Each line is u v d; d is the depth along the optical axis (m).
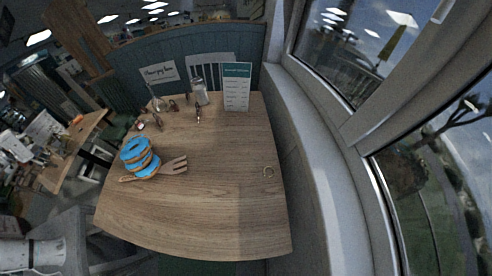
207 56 0.616
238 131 0.385
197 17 4.427
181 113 0.429
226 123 0.404
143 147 0.208
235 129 0.390
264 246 0.195
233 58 0.646
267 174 0.302
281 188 0.280
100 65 0.470
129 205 0.206
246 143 0.358
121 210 0.191
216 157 0.324
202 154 0.326
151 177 0.266
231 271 0.305
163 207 0.225
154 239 0.174
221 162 0.316
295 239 0.286
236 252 0.185
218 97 0.501
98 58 0.440
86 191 0.621
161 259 0.288
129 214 0.192
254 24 0.519
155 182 0.260
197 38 0.569
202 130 0.380
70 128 0.341
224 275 0.291
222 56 0.629
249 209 0.247
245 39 0.614
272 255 0.182
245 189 0.276
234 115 0.431
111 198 0.201
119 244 0.355
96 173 0.787
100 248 0.277
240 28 0.541
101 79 0.563
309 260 0.190
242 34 0.582
